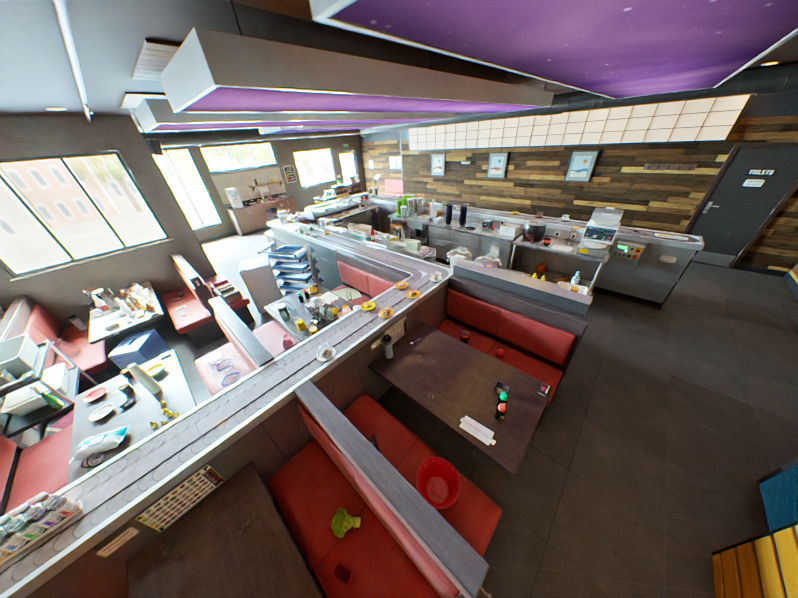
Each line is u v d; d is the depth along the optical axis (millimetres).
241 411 1584
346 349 1985
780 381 2595
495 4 525
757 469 1975
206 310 3722
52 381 2413
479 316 2736
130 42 1275
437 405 1857
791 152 3619
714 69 1529
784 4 631
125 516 1178
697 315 3535
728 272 4418
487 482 2037
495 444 1599
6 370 2098
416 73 1628
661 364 2884
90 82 1850
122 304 3101
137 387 2200
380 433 1986
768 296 3780
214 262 6516
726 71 1640
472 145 6598
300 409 1730
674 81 1943
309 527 1527
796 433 2171
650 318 3553
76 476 1606
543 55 940
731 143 3947
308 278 3860
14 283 3140
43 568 1020
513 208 6666
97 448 1695
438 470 1705
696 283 4201
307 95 1343
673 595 1485
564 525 1784
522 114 5103
